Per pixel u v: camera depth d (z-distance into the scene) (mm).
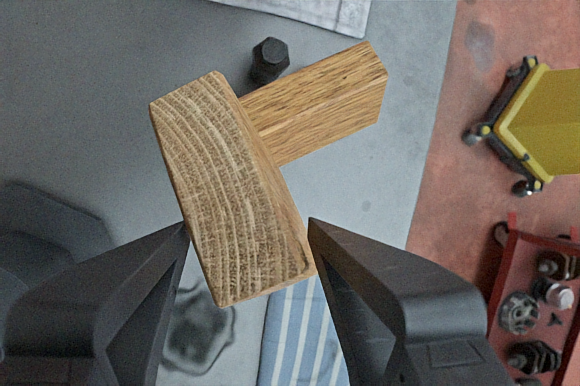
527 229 1381
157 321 107
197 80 141
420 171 364
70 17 302
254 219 126
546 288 1194
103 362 70
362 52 217
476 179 1320
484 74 1278
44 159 313
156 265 104
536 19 1284
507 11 1263
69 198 320
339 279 122
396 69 349
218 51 324
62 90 309
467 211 1330
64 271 84
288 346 356
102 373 69
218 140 134
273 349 352
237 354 360
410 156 361
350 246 107
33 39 300
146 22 312
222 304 122
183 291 344
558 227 1405
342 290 119
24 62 301
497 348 1262
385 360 101
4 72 299
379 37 343
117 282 81
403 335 72
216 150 134
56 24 301
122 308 80
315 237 136
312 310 359
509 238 1211
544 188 1372
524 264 1234
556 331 1296
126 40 312
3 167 308
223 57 325
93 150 319
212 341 354
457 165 1302
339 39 338
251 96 223
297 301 354
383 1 339
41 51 302
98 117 316
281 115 217
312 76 219
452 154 1294
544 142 1070
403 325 72
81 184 321
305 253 149
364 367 99
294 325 356
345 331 108
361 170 355
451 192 1311
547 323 1284
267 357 354
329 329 365
